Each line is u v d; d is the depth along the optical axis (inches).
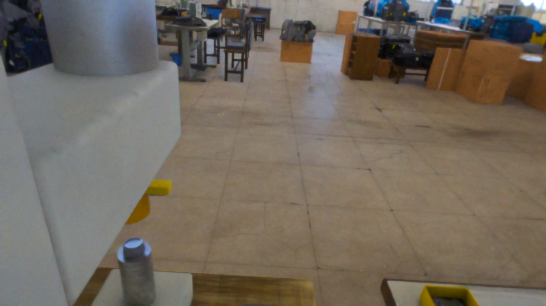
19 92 8.88
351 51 222.45
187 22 175.09
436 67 204.44
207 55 235.25
